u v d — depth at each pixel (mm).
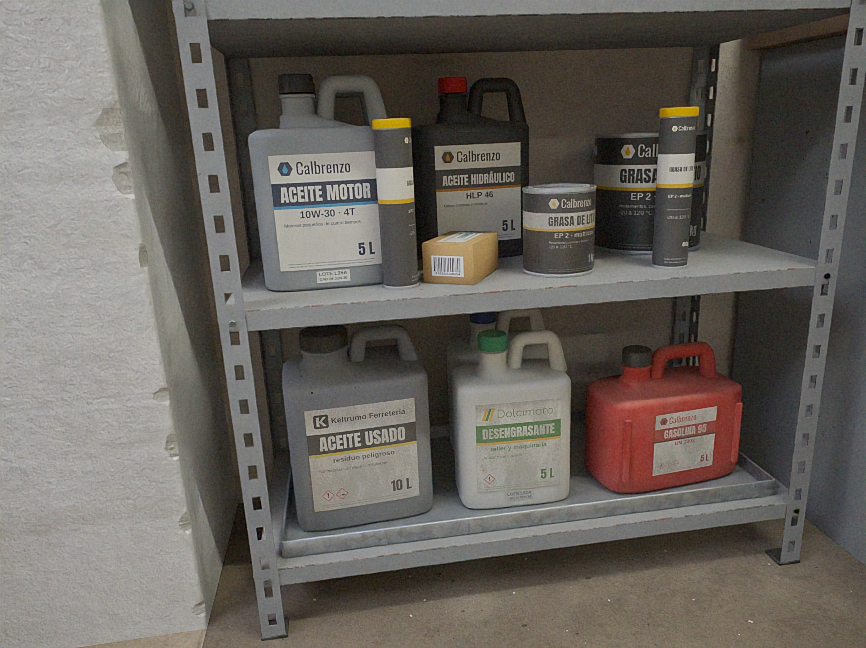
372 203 948
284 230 932
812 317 1006
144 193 896
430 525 1030
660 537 1220
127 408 924
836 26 1047
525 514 1052
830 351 1158
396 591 1105
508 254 1148
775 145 1256
